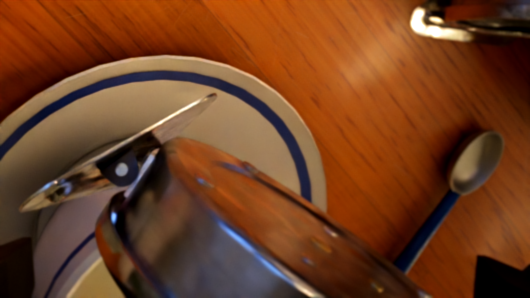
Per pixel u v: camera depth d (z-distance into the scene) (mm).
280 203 161
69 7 285
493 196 365
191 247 126
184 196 131
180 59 282
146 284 126
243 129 304
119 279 130
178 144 152
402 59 328
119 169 151
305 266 124
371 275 150
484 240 372
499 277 124
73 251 246
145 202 139
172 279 126
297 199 173
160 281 127
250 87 295
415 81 334
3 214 291
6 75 287
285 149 309
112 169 152
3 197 287
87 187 151
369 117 333
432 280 372
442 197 357
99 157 143
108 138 297
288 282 117
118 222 142
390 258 361
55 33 286
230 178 155
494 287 126
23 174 288
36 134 281
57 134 285
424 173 350
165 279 127
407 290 157
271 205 154
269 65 313
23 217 297
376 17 319
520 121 355
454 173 353
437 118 343
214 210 126
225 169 160
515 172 364
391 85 331
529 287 117
